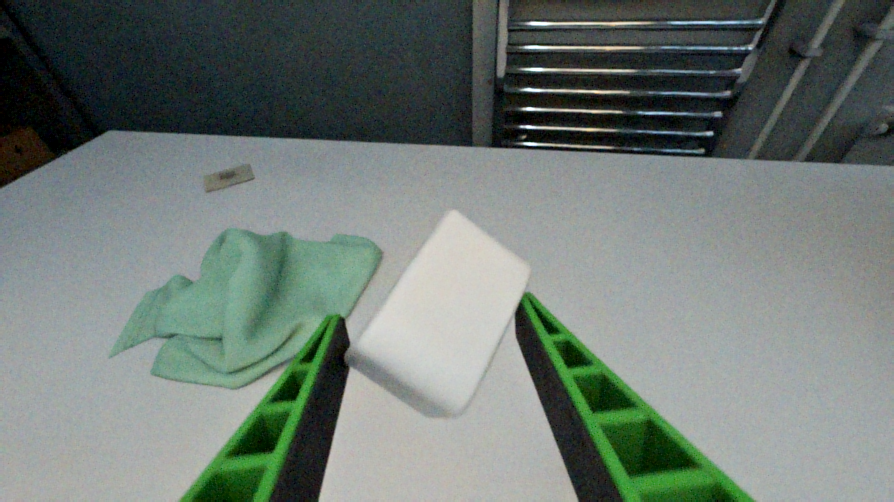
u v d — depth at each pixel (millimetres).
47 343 421
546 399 84
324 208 589
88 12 1008
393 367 83
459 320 90
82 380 385
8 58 1157
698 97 758
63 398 371
